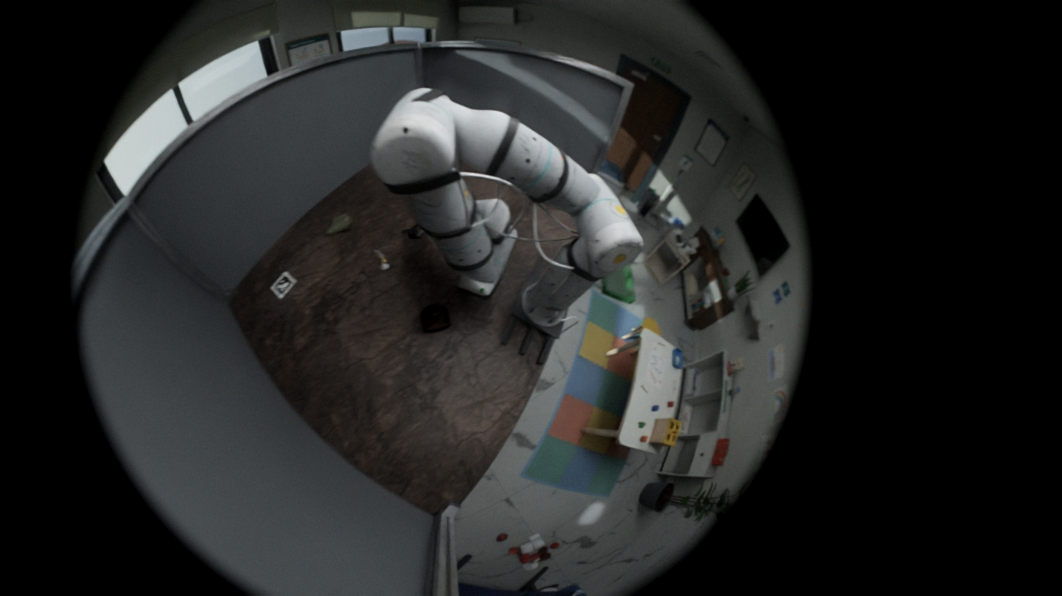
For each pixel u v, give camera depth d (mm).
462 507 878
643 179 2124
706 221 1422
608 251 299
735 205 739
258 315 673
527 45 1607
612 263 326
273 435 310
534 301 610
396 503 346
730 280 858
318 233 888
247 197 633
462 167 1132
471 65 839
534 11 1061
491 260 459
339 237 868
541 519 742
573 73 600
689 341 1299
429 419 516
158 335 160
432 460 451
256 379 463
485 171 305
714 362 782
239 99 340
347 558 99
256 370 508
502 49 655
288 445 320
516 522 761
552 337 609
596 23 771
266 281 758
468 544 674
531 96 842
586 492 800
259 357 584
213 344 376
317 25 665
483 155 267
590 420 1134
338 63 590
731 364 514
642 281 1749
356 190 1045
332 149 906
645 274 1796
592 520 612
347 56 570
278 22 405
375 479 411
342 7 622
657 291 1672
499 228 477
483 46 680
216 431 167
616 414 1114
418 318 677
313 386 552
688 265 1549
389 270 773
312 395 536
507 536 666
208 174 415
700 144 979
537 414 1223
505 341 614
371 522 227
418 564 138
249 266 782
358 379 573
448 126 212
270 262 812
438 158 208
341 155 978
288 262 807
